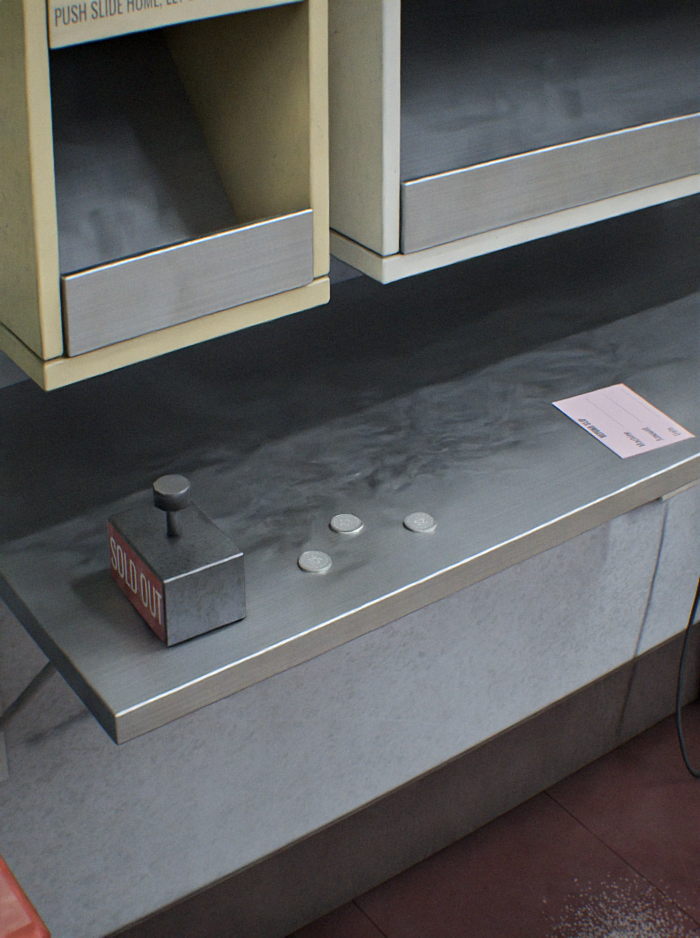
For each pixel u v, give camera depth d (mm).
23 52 920
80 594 1006
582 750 1911
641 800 1867
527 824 1834
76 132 1150
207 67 1172
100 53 1188
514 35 1397
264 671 958
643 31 1482
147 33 1215
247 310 1078
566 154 1222
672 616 1956
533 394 1257
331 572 1028
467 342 1346
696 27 1523
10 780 1397
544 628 1803
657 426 1205
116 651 951
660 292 1448
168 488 968
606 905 1712
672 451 1172
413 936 1678
